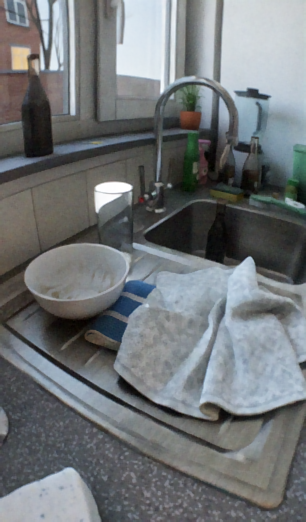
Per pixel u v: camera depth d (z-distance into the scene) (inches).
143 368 12.34
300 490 7.54
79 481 6.18
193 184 36.21
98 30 23.38
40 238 21.74
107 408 11.00
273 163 41.96
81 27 21.97
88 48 23.93
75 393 11.56
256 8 30.73
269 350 12.97
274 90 35.90
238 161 37.97
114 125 32.28
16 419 10.10
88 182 24.50
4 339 13.99
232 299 14.85
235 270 18.23
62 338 14.75
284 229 30.18
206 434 10.18
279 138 39.43
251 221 31.98
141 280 19.48
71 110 26.66
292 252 30.60
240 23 32.79
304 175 32.44
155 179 28.19
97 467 8.69
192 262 21.43
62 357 13.61
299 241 29.60
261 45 33.09
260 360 12.59
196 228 35.32
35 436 9.54
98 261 18.25
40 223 21.27
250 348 12.97
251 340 13.21
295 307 14.46
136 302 17.01
